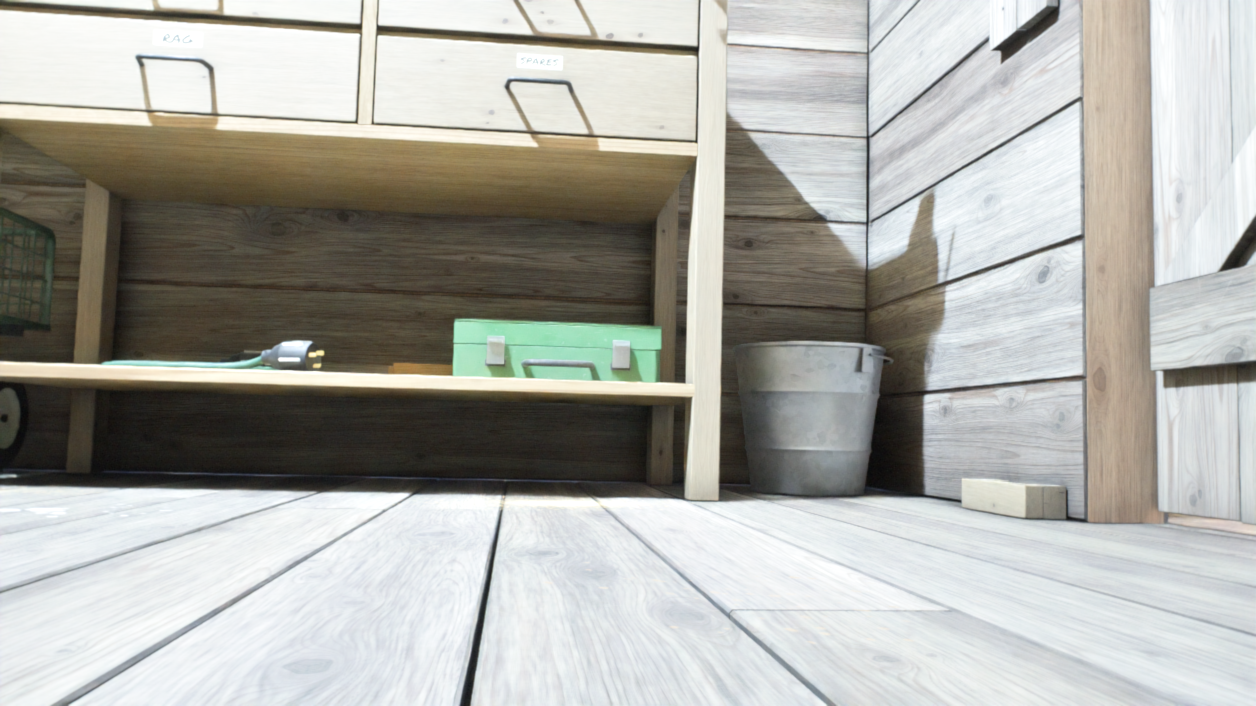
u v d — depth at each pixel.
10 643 0.460
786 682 0.426
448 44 1.594
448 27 1.596
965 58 1.781
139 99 1.537
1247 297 1.177
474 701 0.386
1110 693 0.418
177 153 1.692
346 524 1.065
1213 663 0.484
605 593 0.652
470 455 2.112
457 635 0.499
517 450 2.123
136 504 1.252
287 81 1.563
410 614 0.553
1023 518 1.411
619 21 1.627
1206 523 1.374
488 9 1.605
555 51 1.612
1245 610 0.648
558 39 1.622
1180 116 1.340
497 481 2.065
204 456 2.056
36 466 2.020
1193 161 1.311
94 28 1.538
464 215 2.152
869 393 1.852
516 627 0.530
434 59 1.590
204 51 1.553
